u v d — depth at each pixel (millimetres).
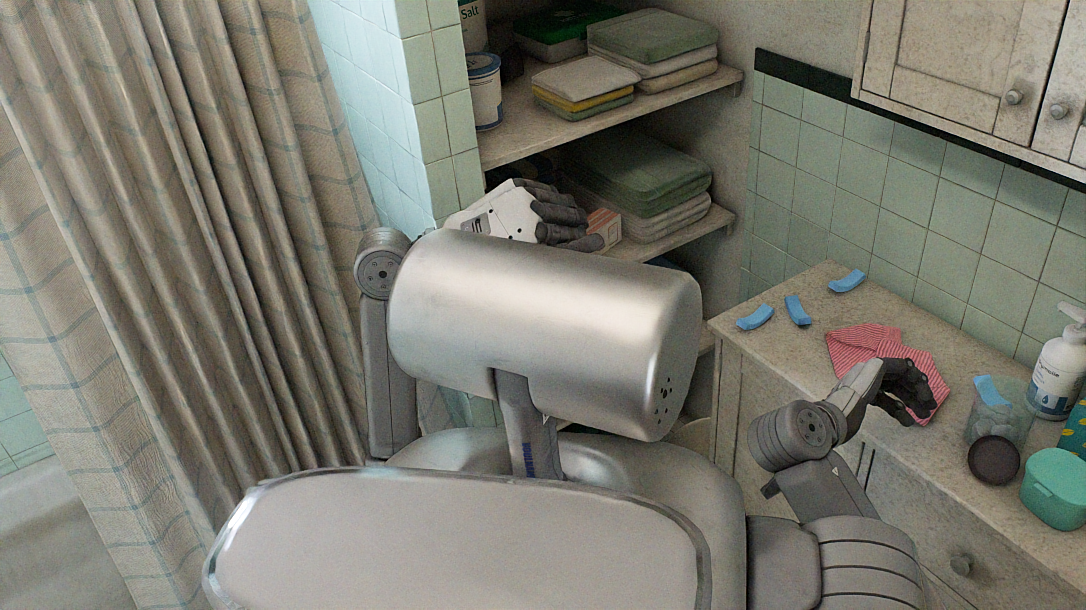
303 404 1477
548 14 1941
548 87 1632
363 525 413
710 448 1762
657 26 1723
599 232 1810
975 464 1205
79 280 1189
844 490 985
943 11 1122
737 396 1593
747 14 1672
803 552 642
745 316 1560
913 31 1175
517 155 1514
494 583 378
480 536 401
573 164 1983
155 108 1135
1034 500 1121
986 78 1105
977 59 1106
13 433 1970
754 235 1920
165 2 1048
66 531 2078
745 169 1865
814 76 1571
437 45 1288
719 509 615
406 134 1400
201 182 1187
